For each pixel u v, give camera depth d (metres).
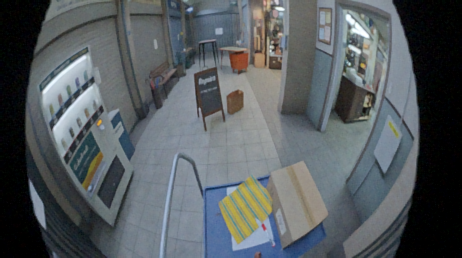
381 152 0.411
